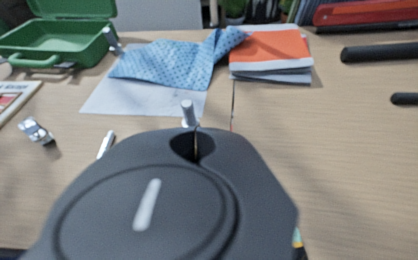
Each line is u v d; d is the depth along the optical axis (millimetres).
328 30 486
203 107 380
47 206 286
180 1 1551
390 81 378
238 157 71
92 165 64
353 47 405
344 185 265
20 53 507
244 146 81
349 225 236
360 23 469
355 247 223
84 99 432
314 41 489
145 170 62
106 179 56
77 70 508
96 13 589
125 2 1515
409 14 445
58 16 594
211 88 414
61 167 326
